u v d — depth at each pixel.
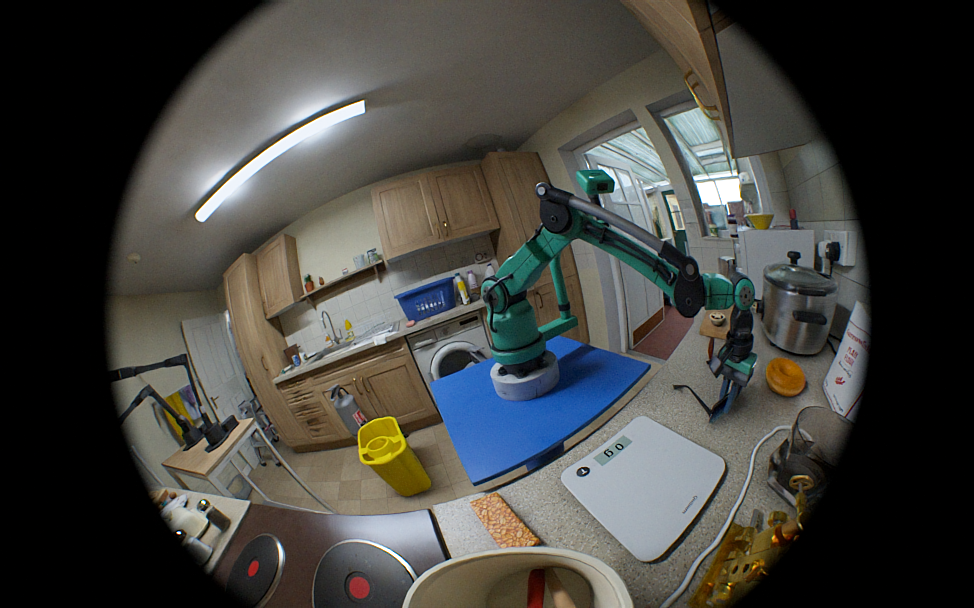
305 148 0.697
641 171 2.735
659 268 0.197
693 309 0.163
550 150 1.667
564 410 0.359
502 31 0.275
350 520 0.168
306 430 1.354
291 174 0.843
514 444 0.315
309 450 1.403
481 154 2.076
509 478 1.096
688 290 0.164
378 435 1.329
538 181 1.864
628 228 0.190
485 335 1.893
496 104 1.095
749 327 0.099
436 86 0.728
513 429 0.353
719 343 0.296
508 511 0.194
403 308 1.742
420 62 0.445
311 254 1.745
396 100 0.744
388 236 1.752
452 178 1.855
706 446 0.129
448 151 1.803
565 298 0.527
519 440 0.321
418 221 1.818
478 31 0.269
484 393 0.497
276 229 1.410
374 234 1.978
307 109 0.377
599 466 0.217
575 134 1.292
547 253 0.353
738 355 0.114
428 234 1.866
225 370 0.981
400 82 0.573
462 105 1.039
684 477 0.108
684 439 0.165
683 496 0.083
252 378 1.082
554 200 0.248
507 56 0.498
